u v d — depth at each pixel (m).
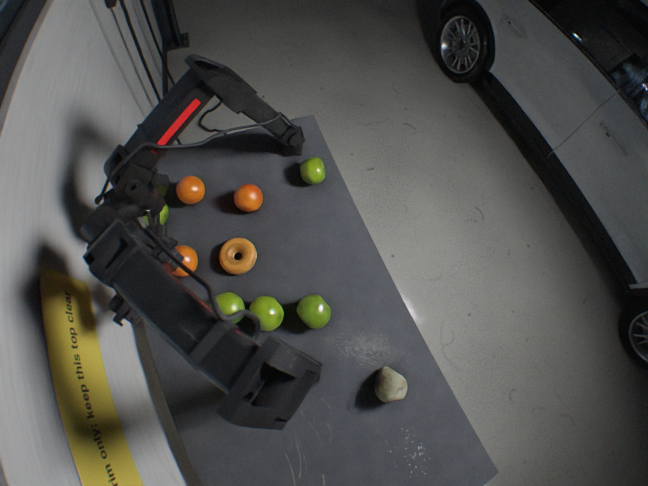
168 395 0.474
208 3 2.188
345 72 2.203
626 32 2.390
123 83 0.870
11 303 0.222
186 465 0.464
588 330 1.746
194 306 0.243
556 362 1.572
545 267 1.884
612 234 1.674
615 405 1.525
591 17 2.021
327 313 0.623
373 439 0.564
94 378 0.334
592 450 1.340
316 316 0.603
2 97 0.272
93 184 0.549
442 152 2.090
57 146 0.417
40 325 0.264
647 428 1.492
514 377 1.461
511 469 1.201
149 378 0.514
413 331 0.717
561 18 1.843
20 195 0.289
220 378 0.215
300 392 0.276
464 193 1.971
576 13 1.893
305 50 2.203
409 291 1.539
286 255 0.712
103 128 0.657
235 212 0.719
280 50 2.125
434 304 1.544
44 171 0.364
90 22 0.605
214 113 1.682
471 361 1.445
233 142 0.811
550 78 1.732
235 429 0.490
